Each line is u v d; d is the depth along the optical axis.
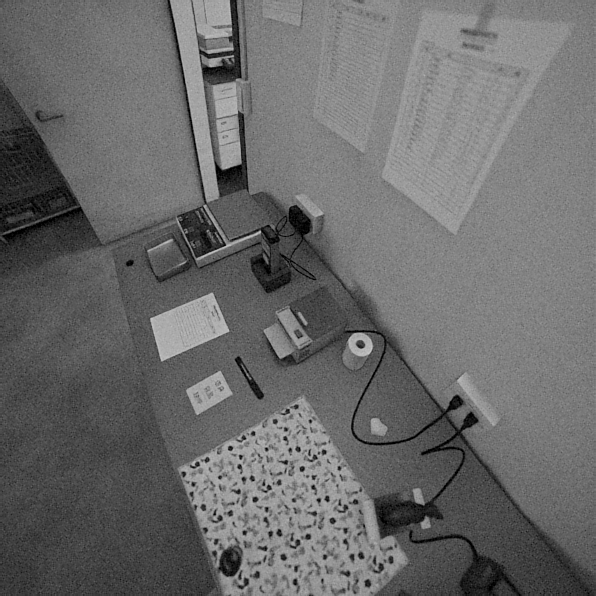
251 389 0.737
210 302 0.887
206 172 2.225
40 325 1.746
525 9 0.298
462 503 0.581
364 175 0.667
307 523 0.561
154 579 1.062
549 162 0.328
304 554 0.526
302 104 0.756
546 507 0.521
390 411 0.711
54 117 1.402
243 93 0.969
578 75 0.282
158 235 1.054
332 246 0.928
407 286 0.685
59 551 1.101
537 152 0.335
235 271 0.962
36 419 1.403
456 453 0.646
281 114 0.871
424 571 0.512
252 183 1.326
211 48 1.910
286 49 0.706
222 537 0.539
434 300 0.620
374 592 0.492
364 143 0.617
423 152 0.496
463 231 0.489
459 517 0.565
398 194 0.597
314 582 0.499
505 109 0.347
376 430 0.656
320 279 0.954
